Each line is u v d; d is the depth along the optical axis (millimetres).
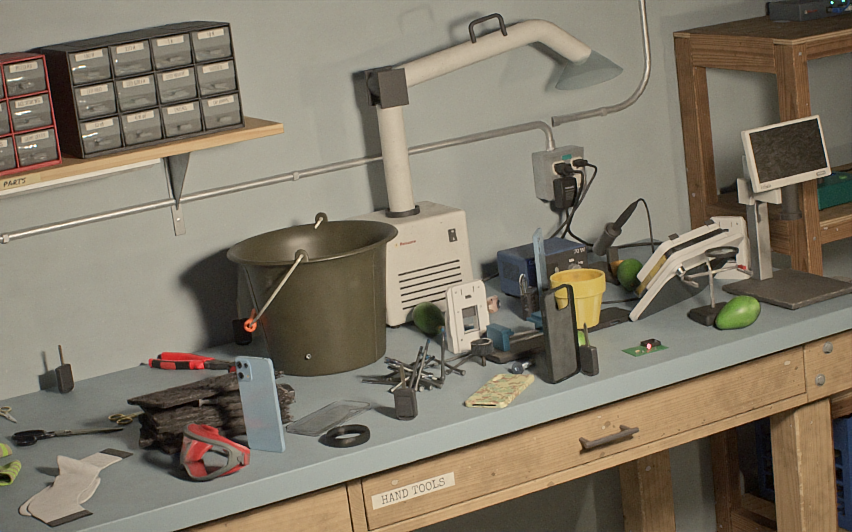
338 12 3498
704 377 3122
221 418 2878
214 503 2646
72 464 2789
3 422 3133
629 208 3508
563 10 3748
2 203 3232
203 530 2699
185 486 2686
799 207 3617
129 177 3344
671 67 3906
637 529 3918
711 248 3184
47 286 3300
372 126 3575
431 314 3349
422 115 3625
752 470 4208
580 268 3515
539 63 3740
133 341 3401
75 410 3155
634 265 3496
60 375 3252
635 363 3025
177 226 3403
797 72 3535
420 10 3585
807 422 3309
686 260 3177
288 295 3127
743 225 3457
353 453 2748
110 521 2572
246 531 2735
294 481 2705
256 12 3414
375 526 2846
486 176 3722
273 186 3491
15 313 3278
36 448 2960
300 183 3518
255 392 2783
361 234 3334
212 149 3416
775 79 4053
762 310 3248
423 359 3042
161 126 3144
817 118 3286
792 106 3563
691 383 3110
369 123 3570
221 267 3465
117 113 3097
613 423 3041
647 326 3239
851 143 4196
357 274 3137
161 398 2930
